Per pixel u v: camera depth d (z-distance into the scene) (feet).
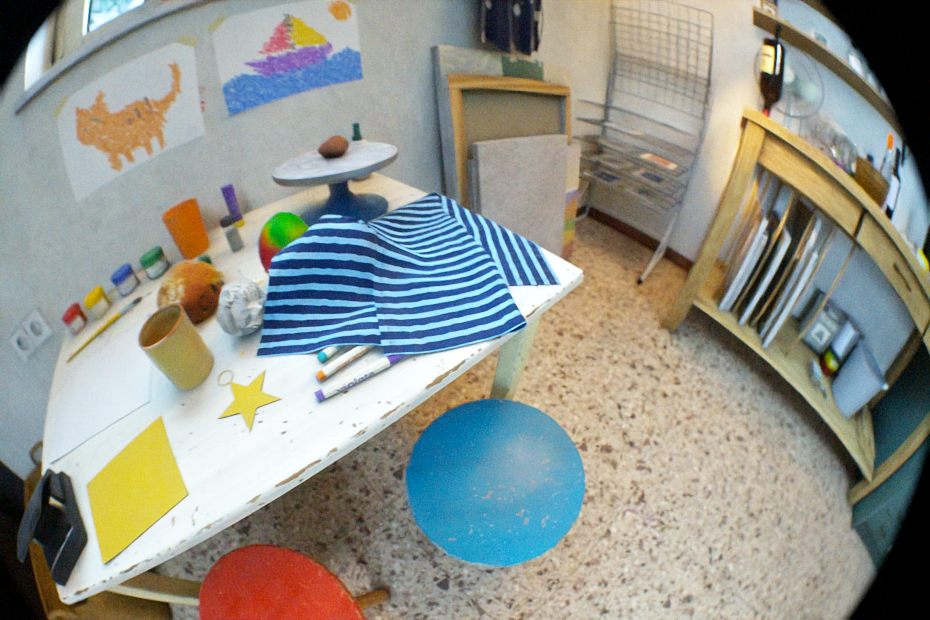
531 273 1.189
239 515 0.567
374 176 2.048
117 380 0.773
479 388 2.737
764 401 2.355
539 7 1.798
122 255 1.224
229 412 0.742
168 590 0.652
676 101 2.863
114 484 0.498
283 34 1.141
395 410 0.789
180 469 0.600
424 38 1.716
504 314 0.994
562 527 1.125
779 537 1.199
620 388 2.685
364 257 1.041
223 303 0.834
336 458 0.718
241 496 0.584
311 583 0.933
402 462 2.252
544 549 1.062
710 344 3.046
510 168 2.585
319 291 1.025
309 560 1.010
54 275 0.821
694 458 2.075
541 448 1.411
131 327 0.989
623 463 2.155
